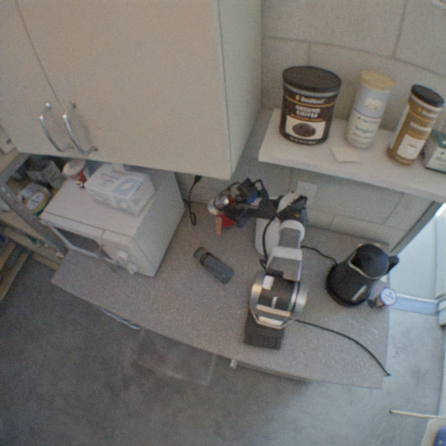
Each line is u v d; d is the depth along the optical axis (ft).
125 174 2.556
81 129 1.660
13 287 6.329
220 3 0.823
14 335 5.391
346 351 2.342
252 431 4.023
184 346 5.231
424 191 1.437
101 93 1.327
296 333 2.539
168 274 3.101
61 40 1.042
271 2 1.378
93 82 1.267
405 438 3.262
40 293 6.186
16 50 1.126
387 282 2.737
